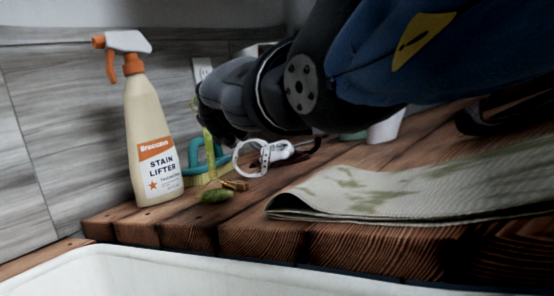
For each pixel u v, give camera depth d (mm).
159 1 616
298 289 266
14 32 452
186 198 535
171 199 549
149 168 517
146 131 499
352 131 175
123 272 454
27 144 503
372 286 221
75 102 539
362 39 133
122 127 610
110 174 614
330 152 628
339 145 686
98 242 594
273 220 337
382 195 313
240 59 287
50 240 561
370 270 263
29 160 511
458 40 112
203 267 333
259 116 230
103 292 511
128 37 449
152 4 606
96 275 499
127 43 451
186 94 699
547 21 104
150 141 504
